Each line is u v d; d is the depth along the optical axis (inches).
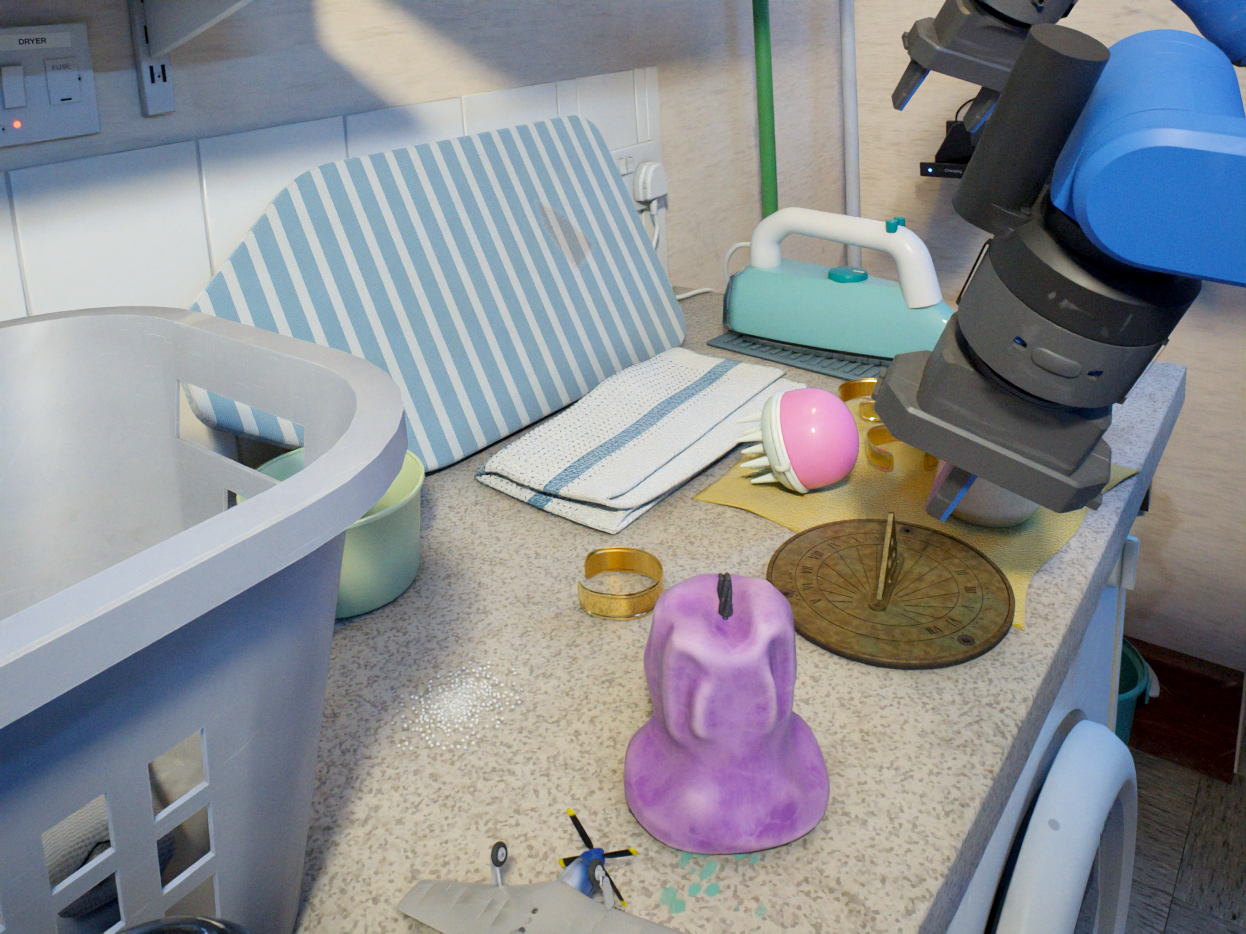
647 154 48.35
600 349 37.92
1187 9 28.80
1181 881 49.43
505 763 18.80
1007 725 18.51
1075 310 15.82
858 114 66.60
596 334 38.12
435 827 17.32
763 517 27.36
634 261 41.28
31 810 9.95
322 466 12.42
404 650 22.65
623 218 41.99
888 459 29.07
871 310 37.36
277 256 30.82
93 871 10.77
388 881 16.20
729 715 16.01
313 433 16.34
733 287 41.54
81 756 10.33
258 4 32.36
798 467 27.29
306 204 32.31
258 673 12.30
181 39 27.54
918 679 20.11
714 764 16.28
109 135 28.77
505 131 39.69
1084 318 15.78
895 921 14.63
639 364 36.87
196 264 30.78
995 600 22.06
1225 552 54.76
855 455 27.55
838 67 66.19
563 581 25.05
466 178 37.28
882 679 20.23
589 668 21.51
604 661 21.71
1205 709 55.68
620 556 25.16
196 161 30.62
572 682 21.08
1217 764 55.63
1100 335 15.81
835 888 15.33
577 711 20.14
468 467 32.07
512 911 14.31
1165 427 31.41
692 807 16.13
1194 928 46.73
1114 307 15.45
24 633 9.10
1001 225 16.89
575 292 38.36
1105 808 27.46
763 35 52.43
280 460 27.20
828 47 64.86
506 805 17.72
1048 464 18.26
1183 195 13.61
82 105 27.66
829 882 15.46
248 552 10.83
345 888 16.10
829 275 39.15
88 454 19.94
